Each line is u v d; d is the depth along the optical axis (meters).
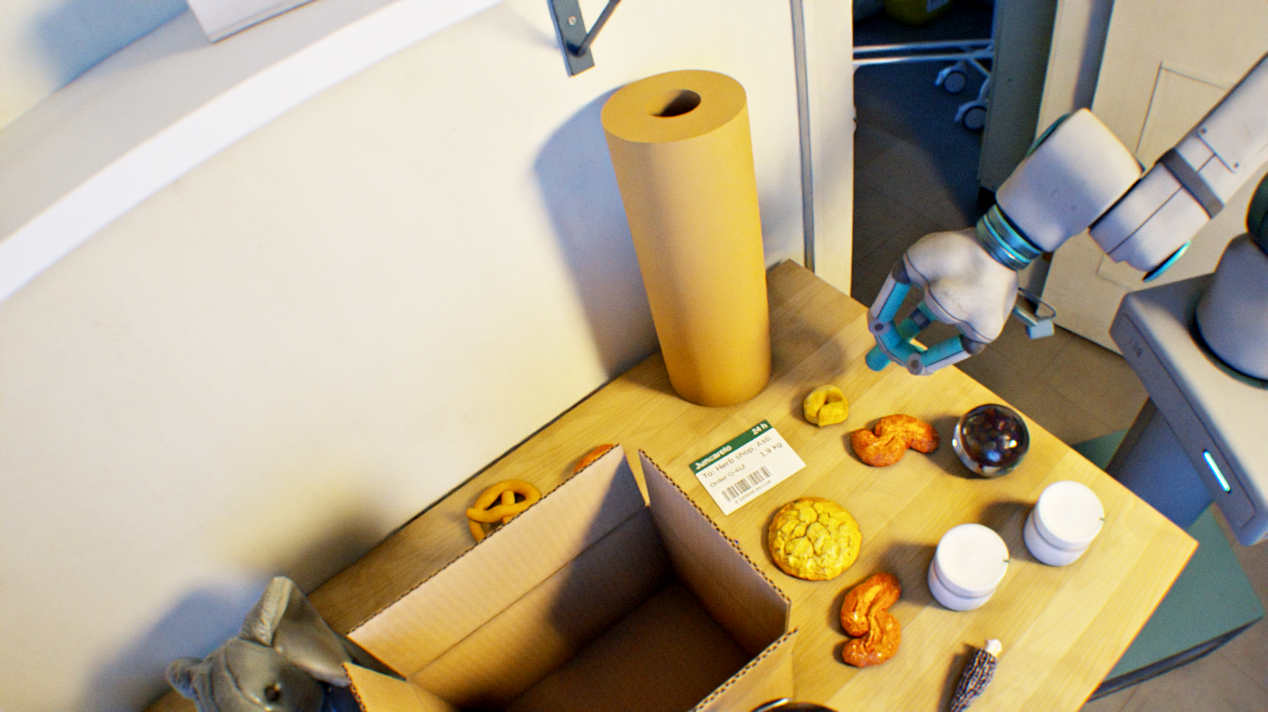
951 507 0.654
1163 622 1.007
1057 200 0.507
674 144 0.528
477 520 0.726
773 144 0.807
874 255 2.140
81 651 0.569
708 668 0.595
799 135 0.826
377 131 0.515
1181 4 1.057
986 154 2.065
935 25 3.116
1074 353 1.758
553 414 0.833
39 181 0.235
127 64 0.325
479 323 0.688
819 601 0.621
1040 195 0.517
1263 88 0.396
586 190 0.679
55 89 0.348
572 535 0.509
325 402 0.622
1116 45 1.213
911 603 0.601
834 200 0.920
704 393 0.772
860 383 0.773
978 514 0.643
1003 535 0.623
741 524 0.689
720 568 0.474
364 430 0.669
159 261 0.456
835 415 0.734
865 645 0.570
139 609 0.595
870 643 0.571
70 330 0.433
